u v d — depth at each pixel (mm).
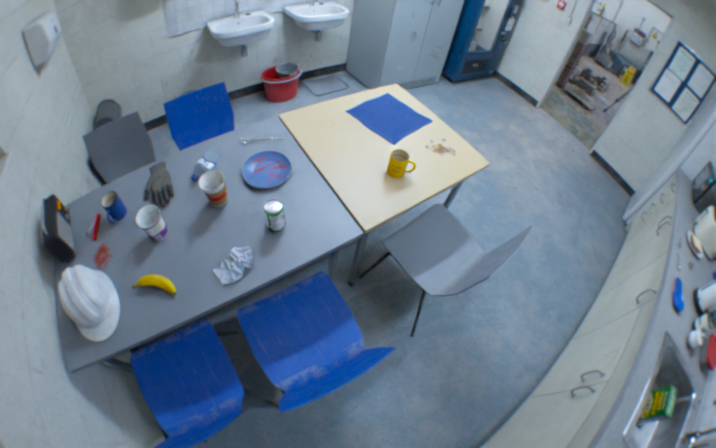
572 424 695
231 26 1949
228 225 975
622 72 6494
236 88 2527
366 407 1251
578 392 861
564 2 2363
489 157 2557
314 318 1097
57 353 533
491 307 1672
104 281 717
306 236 997
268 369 942
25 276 523
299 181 1140
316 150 1257
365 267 1747
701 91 1453
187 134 1434
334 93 2830
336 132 1347
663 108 1941
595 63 6274
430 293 1227
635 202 2212
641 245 1529
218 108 1473
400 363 1416
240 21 1965
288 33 2419
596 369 896
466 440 1161
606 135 2685
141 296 755
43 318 542
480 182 2335
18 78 614
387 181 1201
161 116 2210
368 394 1295
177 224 941
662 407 501
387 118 1461
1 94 486
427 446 1137
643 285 1095
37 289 571
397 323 1556
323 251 971
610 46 6871
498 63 3571
